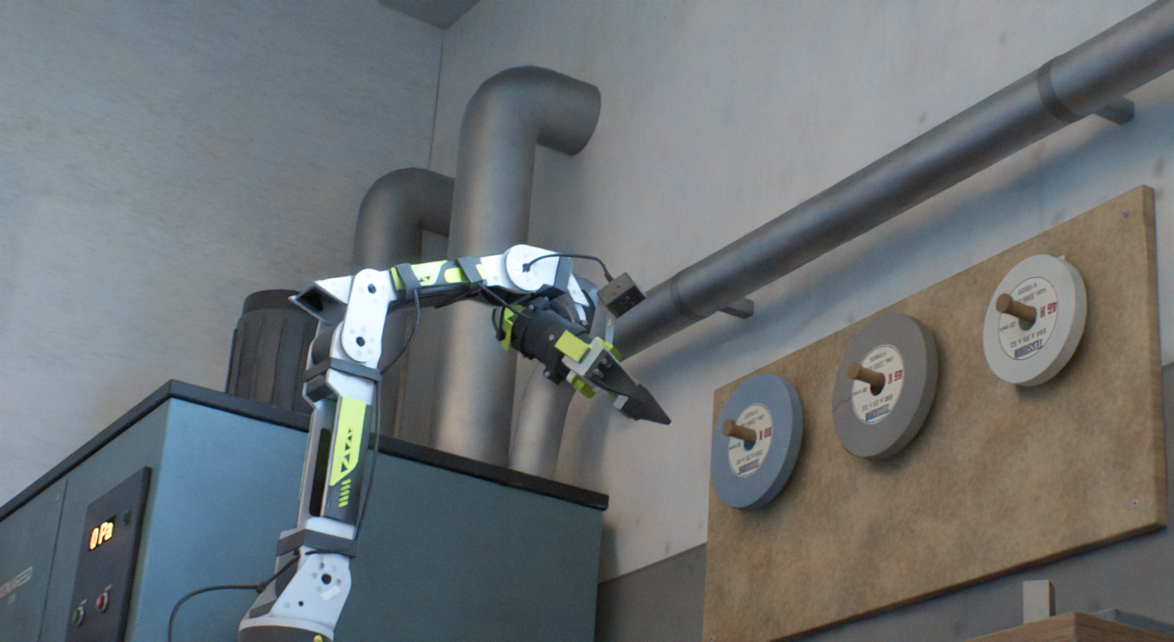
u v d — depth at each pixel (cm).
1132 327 249.7
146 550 294.3
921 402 274.3
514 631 322.3
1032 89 258.6
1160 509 238.8
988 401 268.6
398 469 320.0
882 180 281.1
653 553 331.6
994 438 265.7
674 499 330.5
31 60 406.8
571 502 335.5
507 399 359.1
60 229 399.2
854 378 280.7
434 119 454.8
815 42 331.1
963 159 270.1
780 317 318.6
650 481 338.2
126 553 297.4
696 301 316.9
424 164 449.5
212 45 429.9
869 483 285.3
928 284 289.3
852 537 285.3
